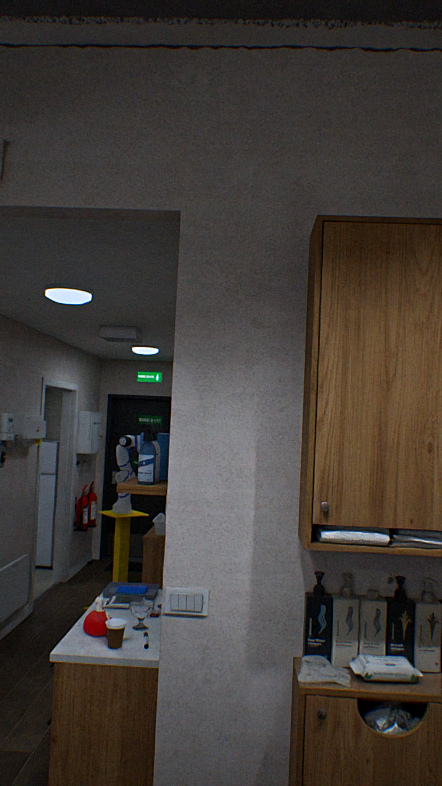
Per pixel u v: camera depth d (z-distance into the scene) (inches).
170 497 80.46
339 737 69.29
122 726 85.22
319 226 72.27
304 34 83.58
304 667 75.48
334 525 71.86
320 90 82.01
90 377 277.25
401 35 82.98
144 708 85.20
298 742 69.46
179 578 79.94
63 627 196.92
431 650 75.43
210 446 80.53
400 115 81.38
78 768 85.23
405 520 70.31
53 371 224.59
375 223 72.00
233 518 79.98
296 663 76.64
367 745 69.11
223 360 80.96
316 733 69.42
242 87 82.50
